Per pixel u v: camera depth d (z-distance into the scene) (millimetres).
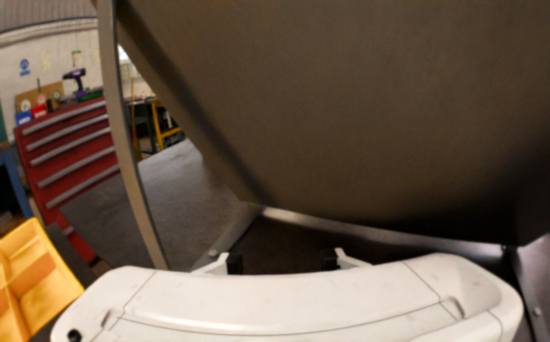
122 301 76
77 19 2584
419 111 112
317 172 208
